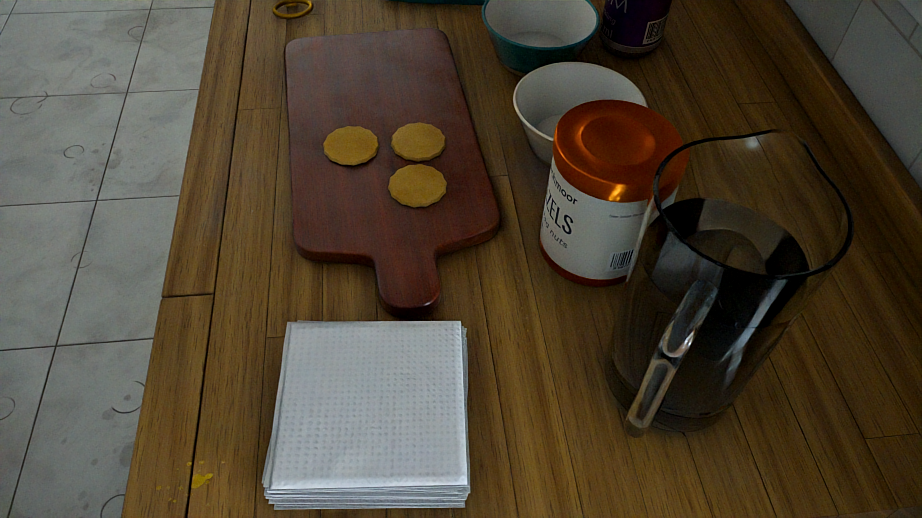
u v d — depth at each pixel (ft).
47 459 4.679
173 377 1.689
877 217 2.063
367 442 1.499
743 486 1.568
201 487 1.526
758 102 2.415
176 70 7.283
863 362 1.779
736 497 1.552
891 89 2.043
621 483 1.563
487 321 1.819
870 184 2.083
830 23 2.296
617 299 1.876
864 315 1.870
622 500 1.539
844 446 1.635
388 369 1.610
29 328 5.302
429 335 1.671
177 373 1.696
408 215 1.967
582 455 1.600
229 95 2.345
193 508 1.498
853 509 1.543
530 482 1.557
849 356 1.789
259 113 2.294
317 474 1.452
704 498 1.548
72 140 6.585
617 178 1.613
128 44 7.532
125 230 5.928
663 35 2.645
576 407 1.675
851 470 1.599
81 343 5.242
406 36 2.496
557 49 2.288
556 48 2.287
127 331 5.314
